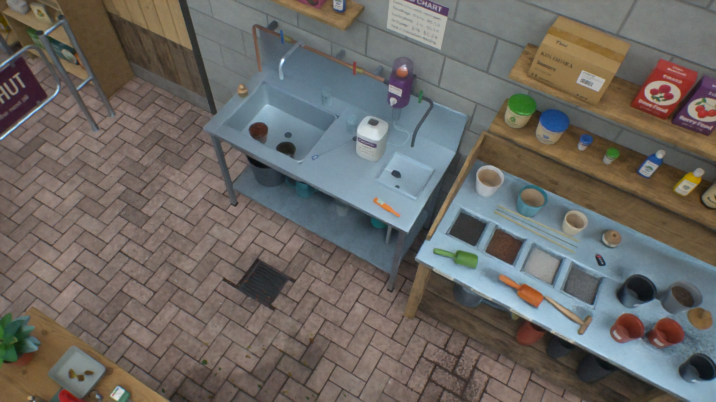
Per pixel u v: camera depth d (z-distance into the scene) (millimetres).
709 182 2332
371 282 3531
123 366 3197
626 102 2115
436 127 2983
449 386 3178
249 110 3311
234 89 3846
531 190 2789
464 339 3337
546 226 2762
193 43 3674
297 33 3039
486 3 2266
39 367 2283
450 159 3021
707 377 2310
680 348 2437
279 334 3325
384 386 3170
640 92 2035
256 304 3428
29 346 2160
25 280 3480
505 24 2293
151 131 4184
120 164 4003
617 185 2328
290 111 3394
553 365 3079
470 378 3207
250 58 3459
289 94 3266
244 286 3525
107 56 4147
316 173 2946
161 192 3877
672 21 1926
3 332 2154
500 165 2907
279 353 3261
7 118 3449
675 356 2416
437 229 2747
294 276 3542
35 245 3620
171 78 4222
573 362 3091
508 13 2246
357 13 2587
